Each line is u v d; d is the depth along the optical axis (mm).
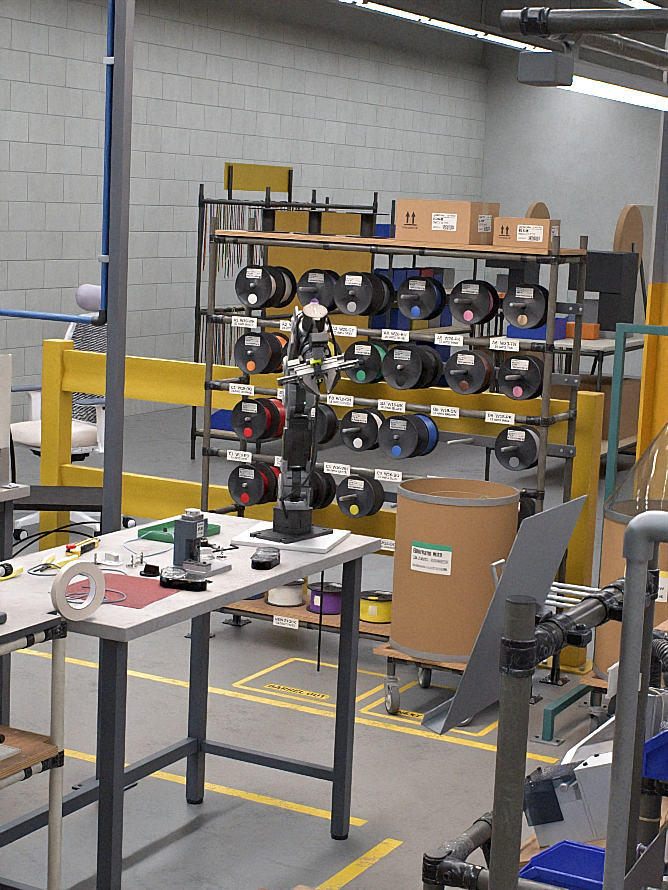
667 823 2264
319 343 4070
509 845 1553
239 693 5988
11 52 11384
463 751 5470
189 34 13237
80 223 12264
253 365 6518
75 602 3717
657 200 6114
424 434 6300
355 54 15684
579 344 6123
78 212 12229
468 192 18294
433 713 1626
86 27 12075
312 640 6745
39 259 11891
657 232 6150
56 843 3577
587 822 2274
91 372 7460
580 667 6441
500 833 1553
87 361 7440
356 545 4475
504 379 6131
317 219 6418
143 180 12903
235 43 13841
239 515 6886
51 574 3970
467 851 2223
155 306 13232
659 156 6093
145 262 13046
